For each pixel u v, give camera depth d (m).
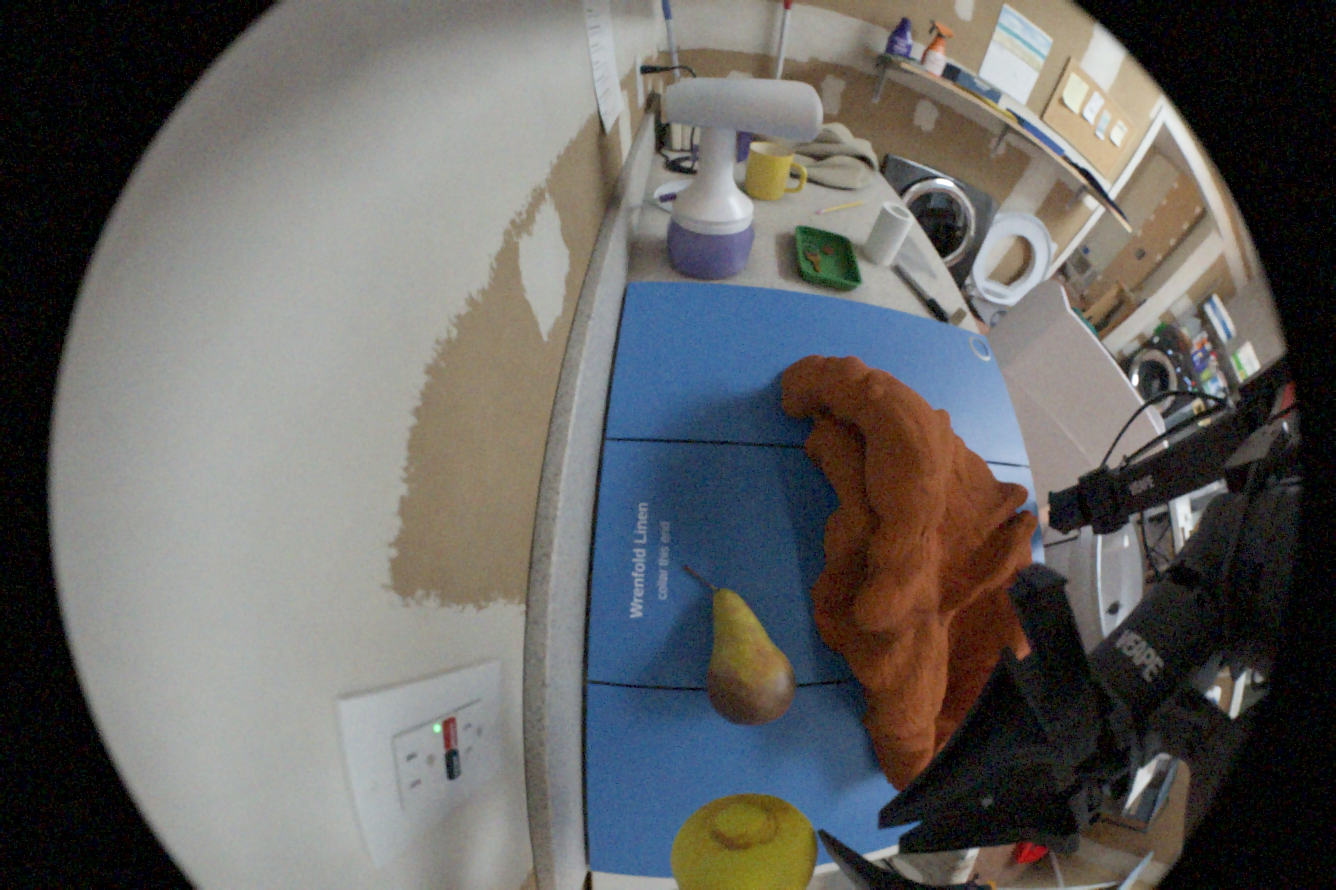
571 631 0.263
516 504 0.209
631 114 0.383
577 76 0.166
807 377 0.284
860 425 0.246
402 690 0.090
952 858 0.225
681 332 0.390
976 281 1.350
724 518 0.327
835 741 0.261
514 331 0.187
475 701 0.138
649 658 0.290
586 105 0.206
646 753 0.263
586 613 0.313
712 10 0.452
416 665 0.106
